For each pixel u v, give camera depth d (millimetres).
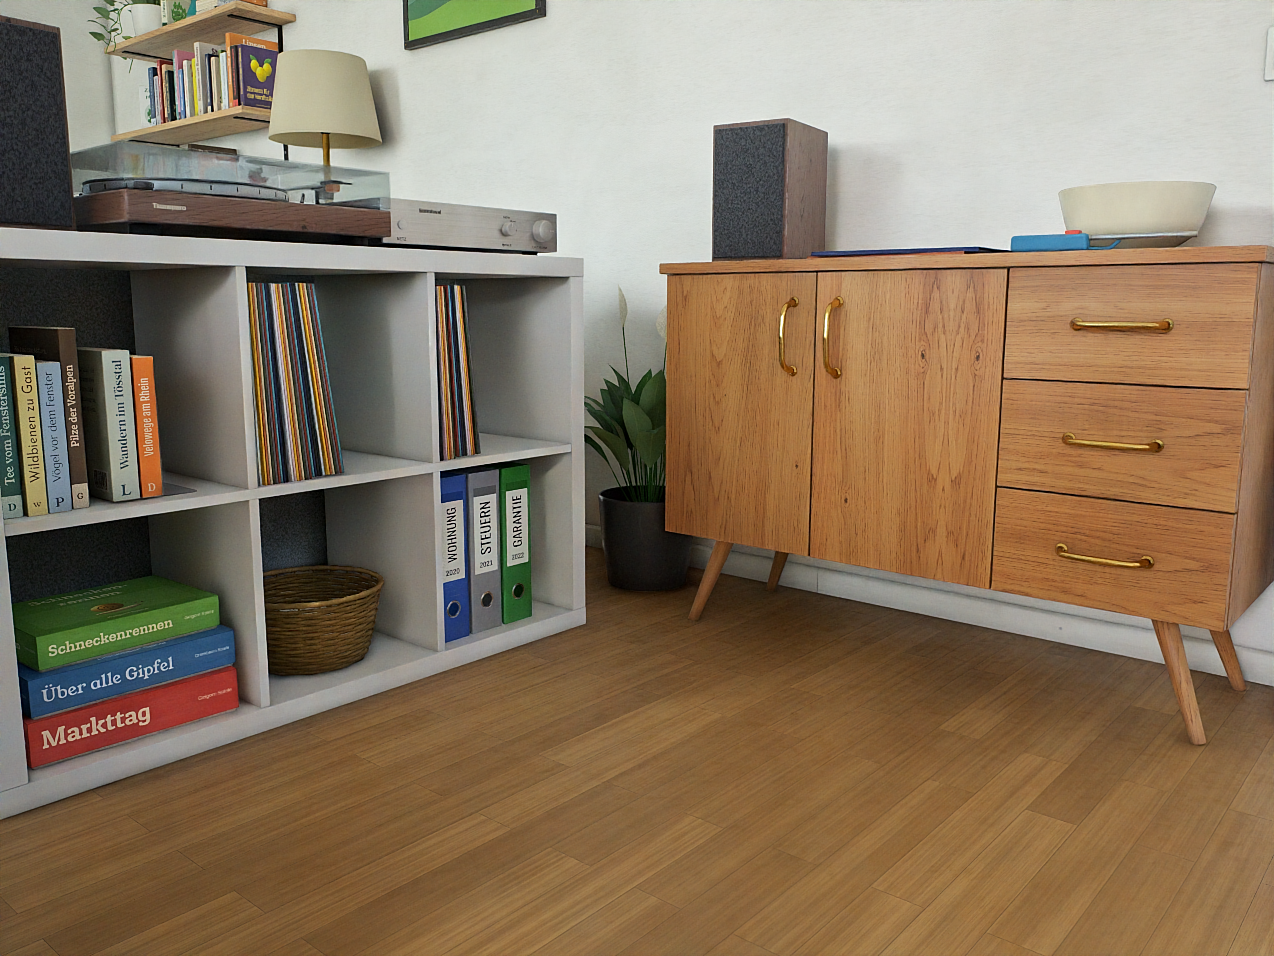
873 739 1635
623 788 1467
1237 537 1526
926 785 1479
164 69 3812
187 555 1757
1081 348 1609
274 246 1586
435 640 1925
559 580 2207
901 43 2184
